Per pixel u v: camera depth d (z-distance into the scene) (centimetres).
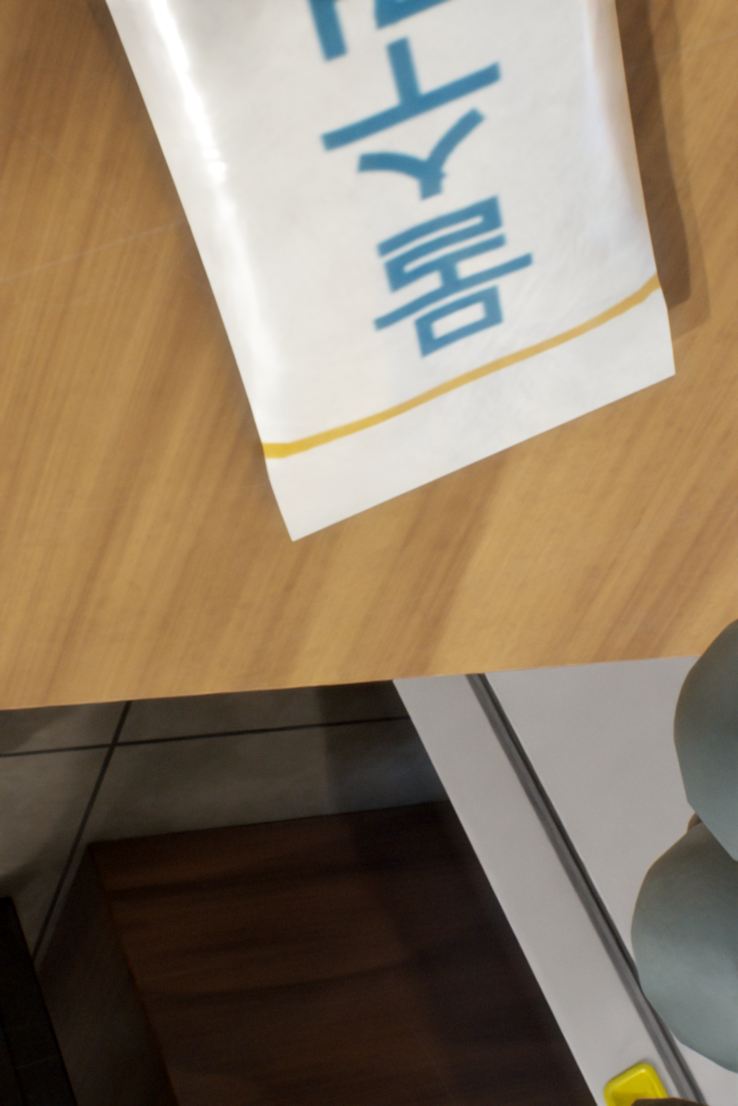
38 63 23.4
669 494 33.9
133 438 28.4
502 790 116.0
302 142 23.8
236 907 167.7
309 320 26.2
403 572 32.8
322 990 164.6
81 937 169.5
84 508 29.1
